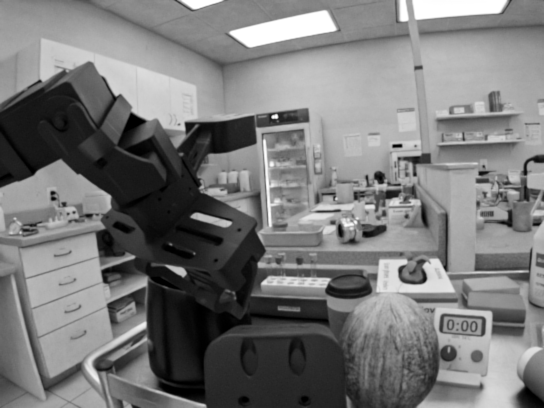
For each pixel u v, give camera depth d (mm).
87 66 170
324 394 98
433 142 3667
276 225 1014
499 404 284
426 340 279
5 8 1729
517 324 431
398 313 291
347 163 4078
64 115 150
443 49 3489
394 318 287
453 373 341
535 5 2561
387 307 298
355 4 2885
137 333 552
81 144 159
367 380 278
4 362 1547
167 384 389
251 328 119
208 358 105
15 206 1898
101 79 185
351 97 3970
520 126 3259
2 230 1678
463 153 3548
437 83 3569
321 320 560
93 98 167
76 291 1700
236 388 101
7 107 144
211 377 103
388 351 273
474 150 3496
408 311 293
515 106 3255
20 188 1936
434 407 304
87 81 165
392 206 1215
